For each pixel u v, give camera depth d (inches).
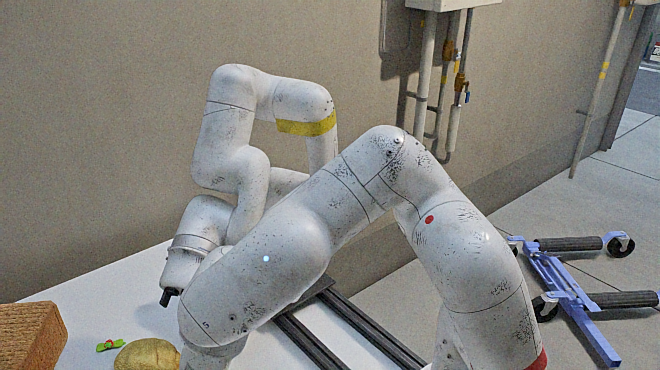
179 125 47.78
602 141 134.12
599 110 123.72
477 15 72.85
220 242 28.00
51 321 34.42
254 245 16.51
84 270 47.38
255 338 37.24
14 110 37.91
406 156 17.39
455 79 71.45
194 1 43.77
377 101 65.80
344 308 38.58
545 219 103.13
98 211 45.86
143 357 33.18
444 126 79.23
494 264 15.93
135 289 42.15
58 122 40.37
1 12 34.88
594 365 68.82
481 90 82.25
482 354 18.05
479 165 92.80
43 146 40.36
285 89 29.63
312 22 53.33
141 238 50.15
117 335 37.43
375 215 18.22
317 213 17.74
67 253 45.52
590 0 95.40
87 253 46.86
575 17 94.13
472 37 74.29
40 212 42.37
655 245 94.94
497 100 87.22
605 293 75.36
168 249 28.33
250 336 37.42
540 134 105.65
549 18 87.58
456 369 24.85
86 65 40.01
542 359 19.19
